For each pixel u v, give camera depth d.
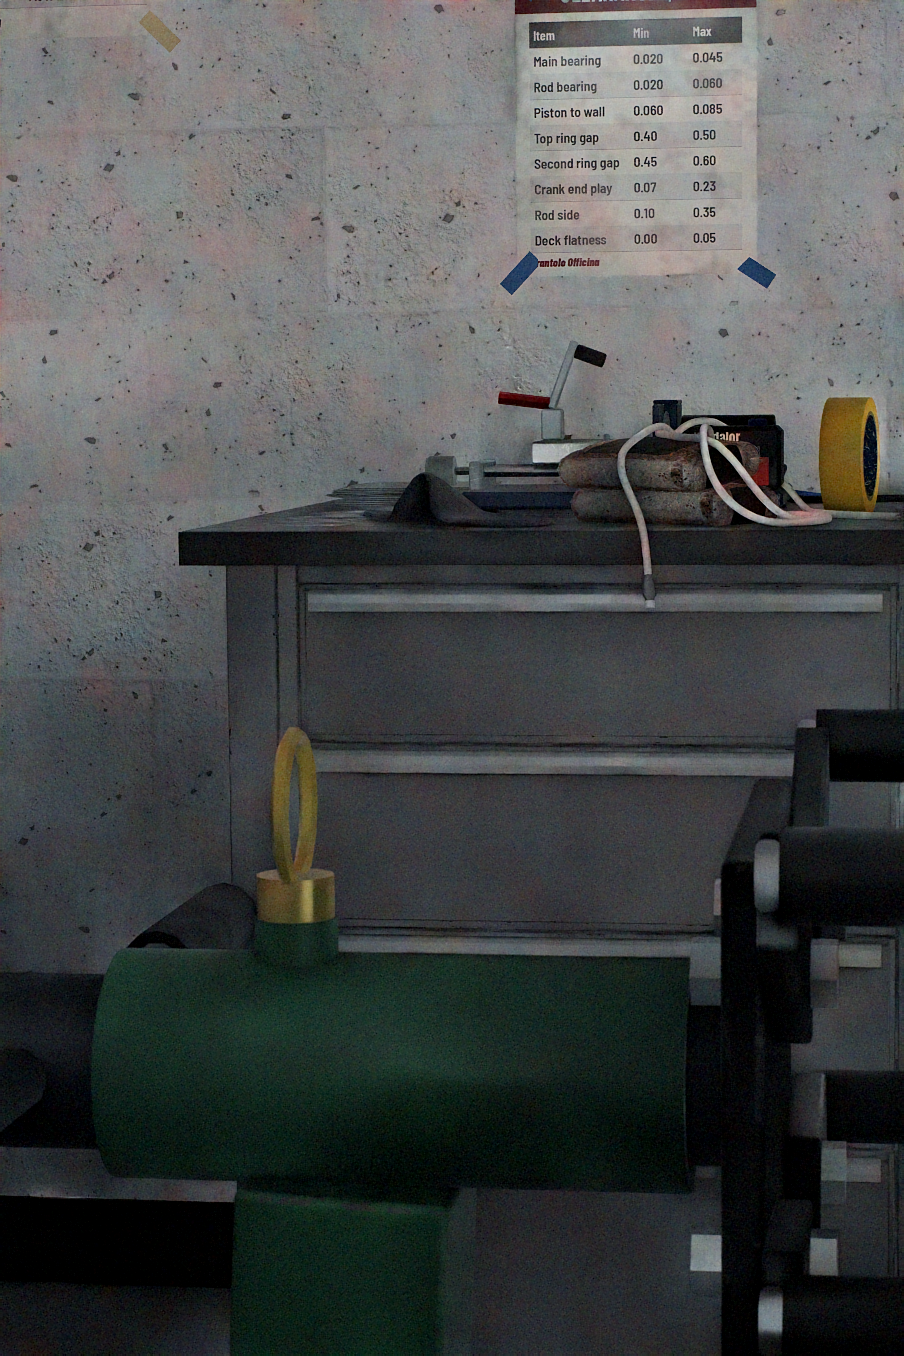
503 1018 0.963
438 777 2.669
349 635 2.668
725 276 3.286
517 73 3.296
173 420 3.392
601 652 2.636
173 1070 0.973
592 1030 0.957
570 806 2.654
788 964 0.846
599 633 2.635
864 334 3.270
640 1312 2.688
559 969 0.978
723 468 2.613
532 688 2.649
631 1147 0.956
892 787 2.608
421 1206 0.969
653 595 2.564
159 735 3.429
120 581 3.419
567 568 2.633
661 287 3.297
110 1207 3.488
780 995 0.880
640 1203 2.678
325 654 2.673
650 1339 2.689
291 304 3.360
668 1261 2.680
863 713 1.111
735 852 0.899
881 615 2.598
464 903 2.676
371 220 3.337
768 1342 0.849
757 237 3.277
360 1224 0.971
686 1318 2.682
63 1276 3.504
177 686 3.421
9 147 3.390
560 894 2.662
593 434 3.324
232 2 3.337
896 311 3.263
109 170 3.376
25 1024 0.994
